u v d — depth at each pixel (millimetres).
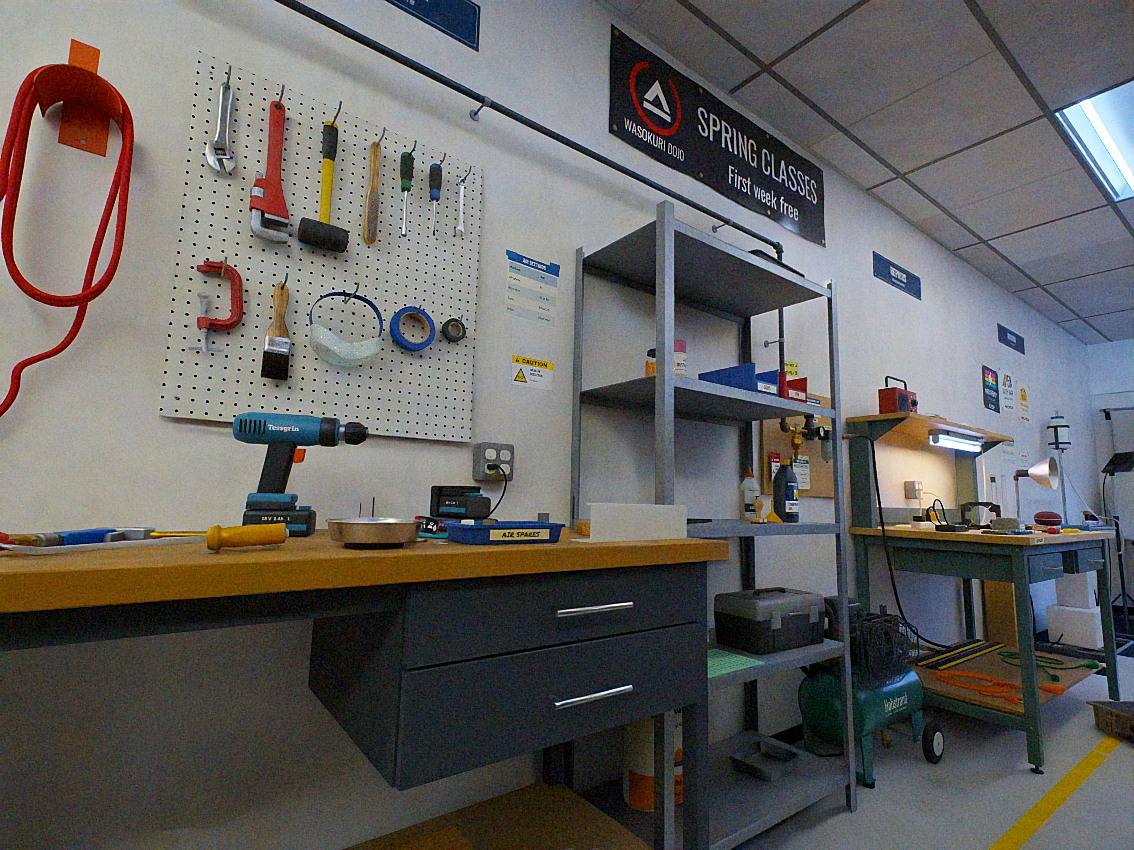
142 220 1159
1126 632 4713
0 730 980
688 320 2169
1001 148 2782
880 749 2305
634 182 2051
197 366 1175
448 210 1559
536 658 938
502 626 905
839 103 2490
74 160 1103
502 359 1649
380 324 1380
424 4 1590
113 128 1144
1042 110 2511
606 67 2014
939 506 3428
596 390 1724
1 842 971
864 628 2281
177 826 1112
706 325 2232
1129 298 4696
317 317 1326
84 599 589
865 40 2154
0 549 686
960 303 3929
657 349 1501
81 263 1096
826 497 2662
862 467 2727
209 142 1202
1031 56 2222
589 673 1001
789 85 2385
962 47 2181
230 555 733
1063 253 3899
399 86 1526
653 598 1110
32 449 1032
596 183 1936
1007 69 2286
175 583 635
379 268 1427
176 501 1153
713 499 2168
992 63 2256
